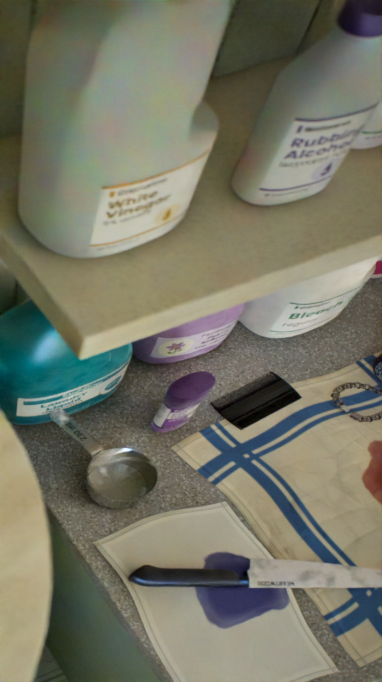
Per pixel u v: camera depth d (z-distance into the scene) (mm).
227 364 1095
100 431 1043
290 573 945
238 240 636
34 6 577
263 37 709
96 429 1044
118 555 962
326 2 700
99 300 606
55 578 1210
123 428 1045
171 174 550
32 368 876
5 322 878
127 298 607
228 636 918
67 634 1398
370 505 997
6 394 958
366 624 926
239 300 643
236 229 642
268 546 970
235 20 674
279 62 738
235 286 615
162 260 625
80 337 596
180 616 928
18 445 458
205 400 1067
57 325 628
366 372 1090
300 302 1015
